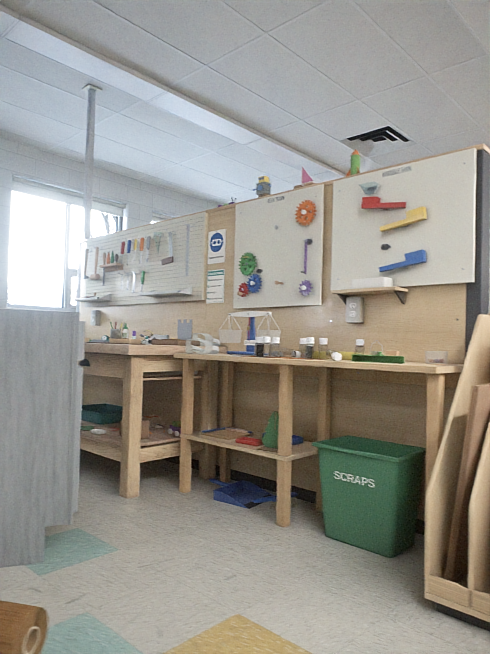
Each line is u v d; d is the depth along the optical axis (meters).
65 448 1.786
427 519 1.496
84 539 1.959
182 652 1.263
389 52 3.620
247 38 3.499
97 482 2.745
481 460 1.482
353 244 2.350
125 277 3.639
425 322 2.128
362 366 1.853
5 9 3.223
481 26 3.232
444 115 4.572
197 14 3.258
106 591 1.558
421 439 2.119
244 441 2.391
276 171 6.162
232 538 2.008
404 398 2.178
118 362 2.591
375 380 2.252
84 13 3.280
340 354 2.034
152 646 1.284
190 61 3.804
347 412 2.368
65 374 1.791
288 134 5.072
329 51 3.627
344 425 2.376
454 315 2.046
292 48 3.602
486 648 1.316
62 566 1.722
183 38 3.519
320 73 3.914
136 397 2.510
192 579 1.652
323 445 2.028
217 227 3.037
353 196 2.361
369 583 1.658
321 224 2.479
